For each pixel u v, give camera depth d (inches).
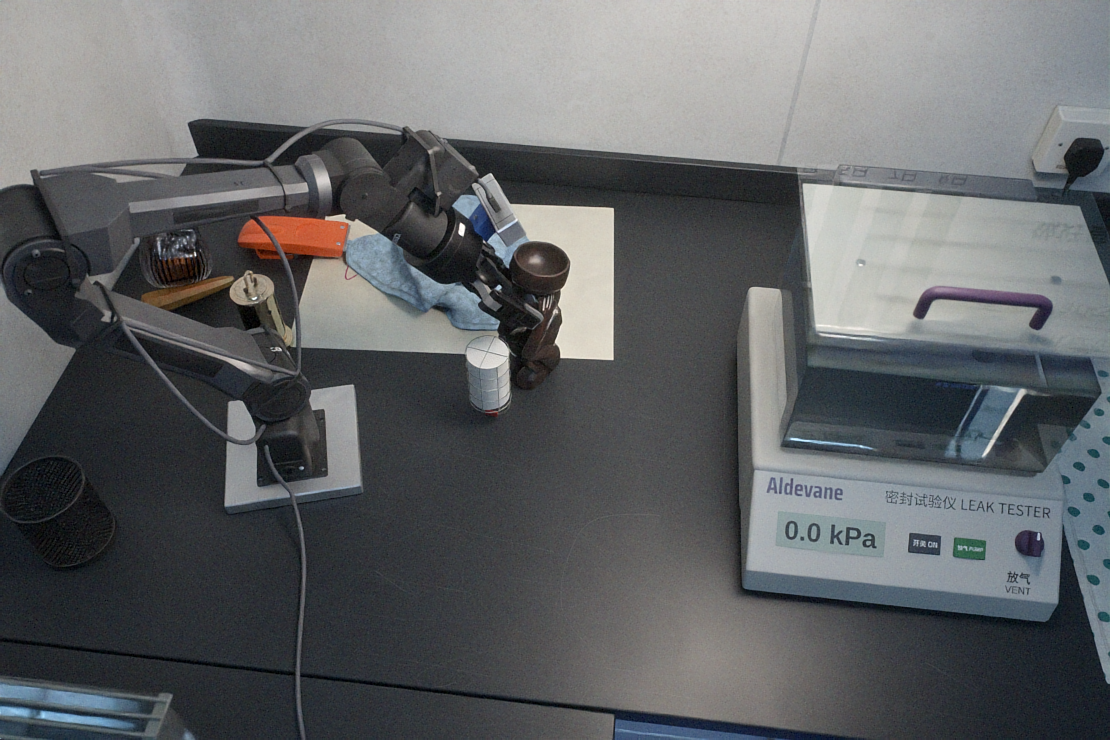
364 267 50.62
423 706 35.53
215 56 52.21
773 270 51.20
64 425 43.73
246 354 36.67
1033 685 36.43
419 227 36.33
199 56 52.30
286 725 34.99
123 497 41.26
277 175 32.40
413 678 36.23
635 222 53.58
